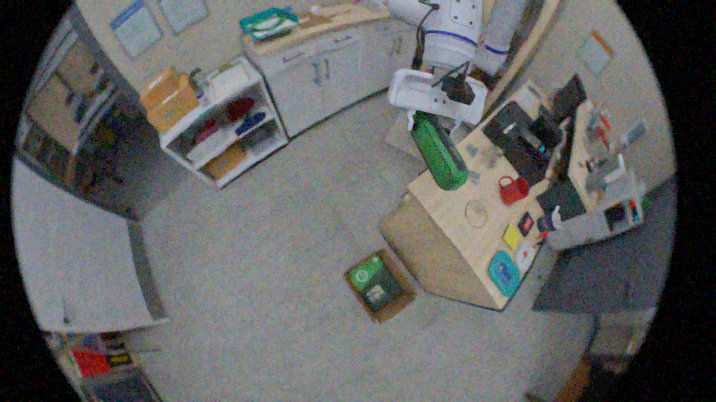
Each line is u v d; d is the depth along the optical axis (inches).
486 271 20.67
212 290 45.66
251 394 34.14
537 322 38.86
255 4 29.58
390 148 61.80
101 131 56.52
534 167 21.92
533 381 28.27
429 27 9.49
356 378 37.97
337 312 45.02
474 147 26.96
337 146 61.94
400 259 49.42
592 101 19.72
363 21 36.76
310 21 35.53
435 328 42.64
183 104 30.21
